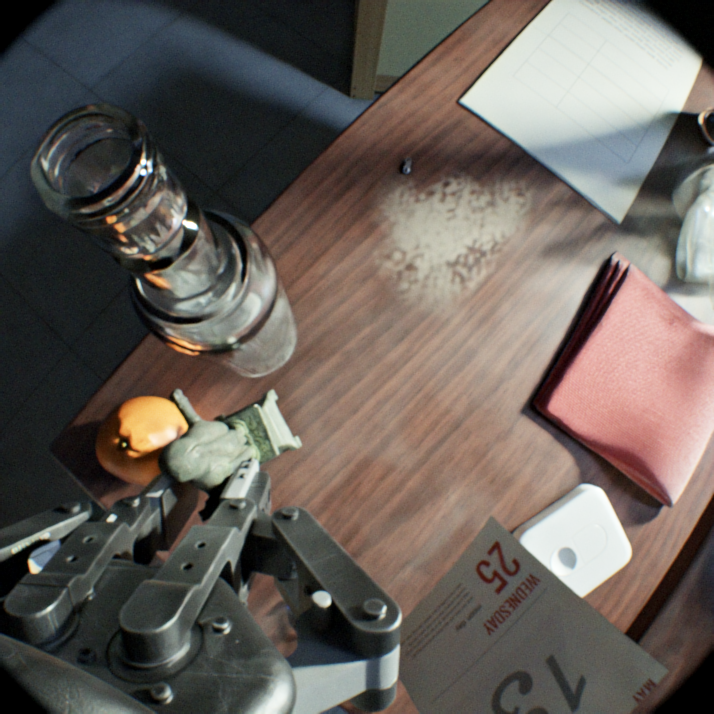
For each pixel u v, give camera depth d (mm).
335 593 91
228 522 121
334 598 89
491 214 315
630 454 286
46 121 1137
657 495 294
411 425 292
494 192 319
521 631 197
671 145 339
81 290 1080
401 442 290
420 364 298
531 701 169
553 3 350
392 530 282
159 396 283
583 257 317
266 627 268
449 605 230
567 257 316
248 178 1149
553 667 175
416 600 277
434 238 310
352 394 292
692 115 347
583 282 314
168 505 142
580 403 296
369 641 80
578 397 296
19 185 1106
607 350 302
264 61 1203
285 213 306
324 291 300
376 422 290
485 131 325
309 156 1169
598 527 275
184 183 1136
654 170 333
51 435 1027
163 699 61
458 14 898
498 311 306
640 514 294
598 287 310
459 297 306
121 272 1093
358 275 303
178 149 1148
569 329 308
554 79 336
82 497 1013
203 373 287
